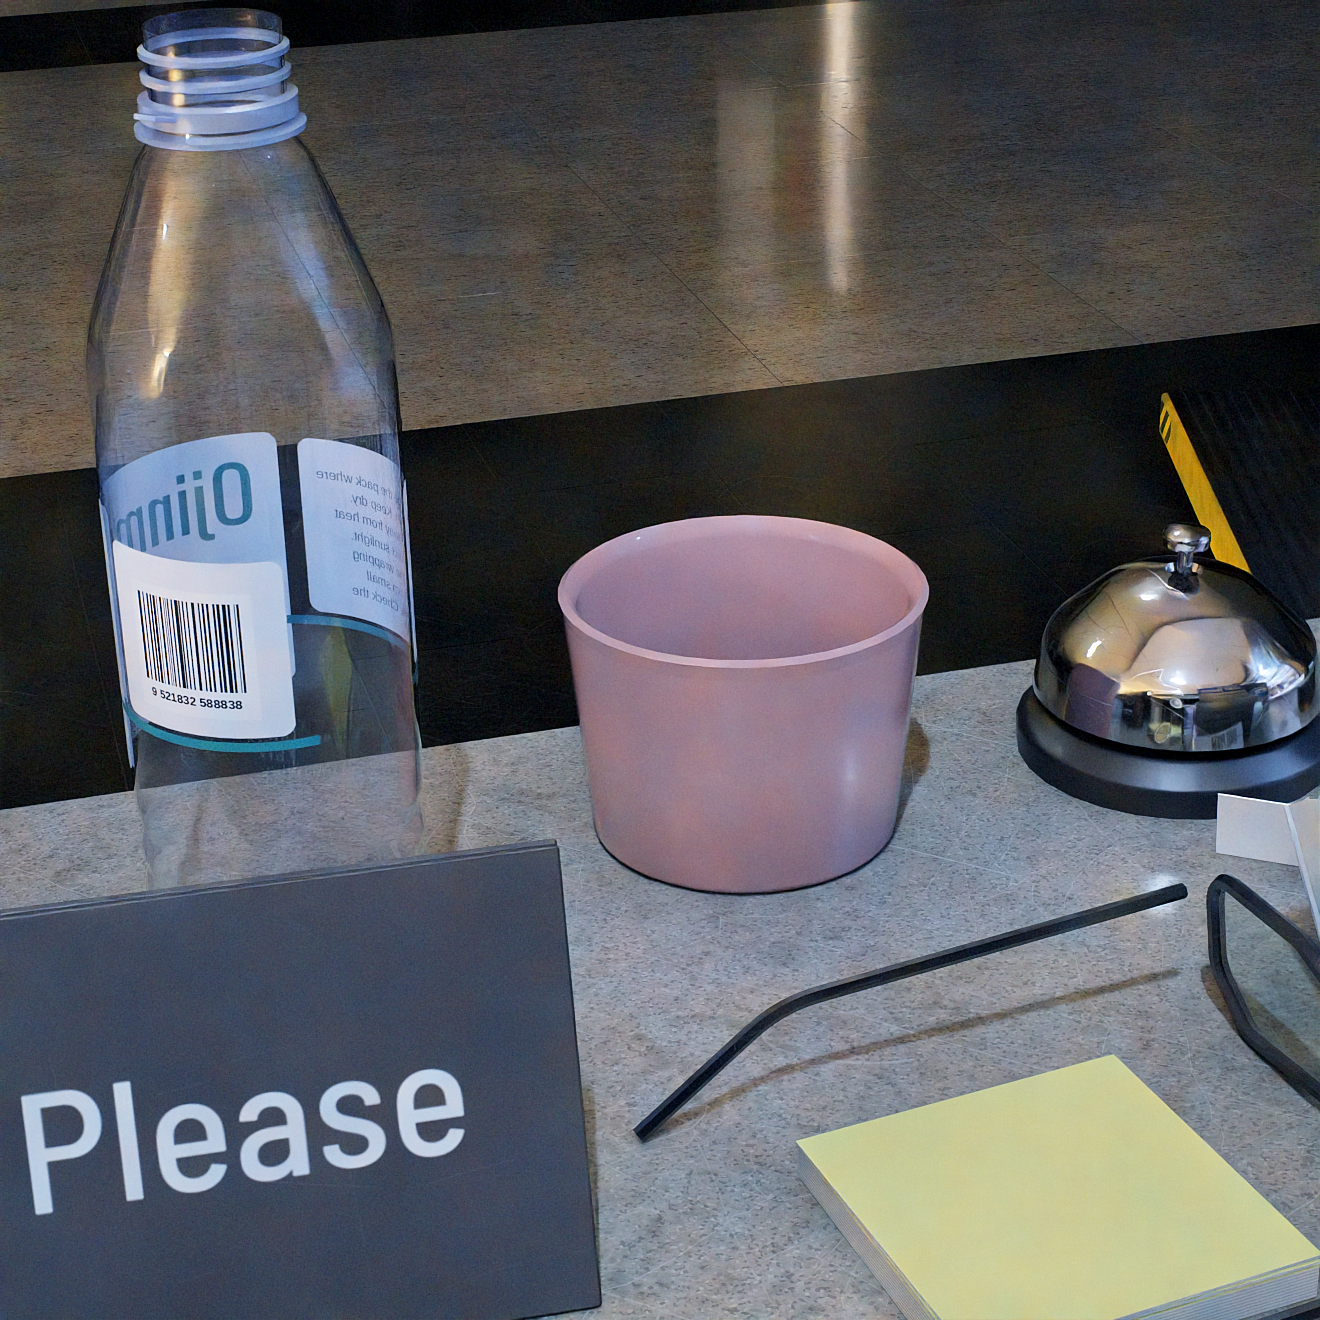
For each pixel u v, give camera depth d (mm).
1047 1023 622
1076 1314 515
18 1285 509
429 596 3582
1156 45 6303
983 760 739
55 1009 504
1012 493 3862
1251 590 718
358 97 6014
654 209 5179
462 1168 524
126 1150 510
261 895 509
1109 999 631
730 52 6326
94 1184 510
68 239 5081
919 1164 559
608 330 4543
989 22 6553
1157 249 4887
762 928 662
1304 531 2093
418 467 4000
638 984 641
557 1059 525
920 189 5266
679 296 4700
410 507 3861
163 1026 509
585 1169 529
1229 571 725
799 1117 591
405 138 5689
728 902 674
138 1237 513
